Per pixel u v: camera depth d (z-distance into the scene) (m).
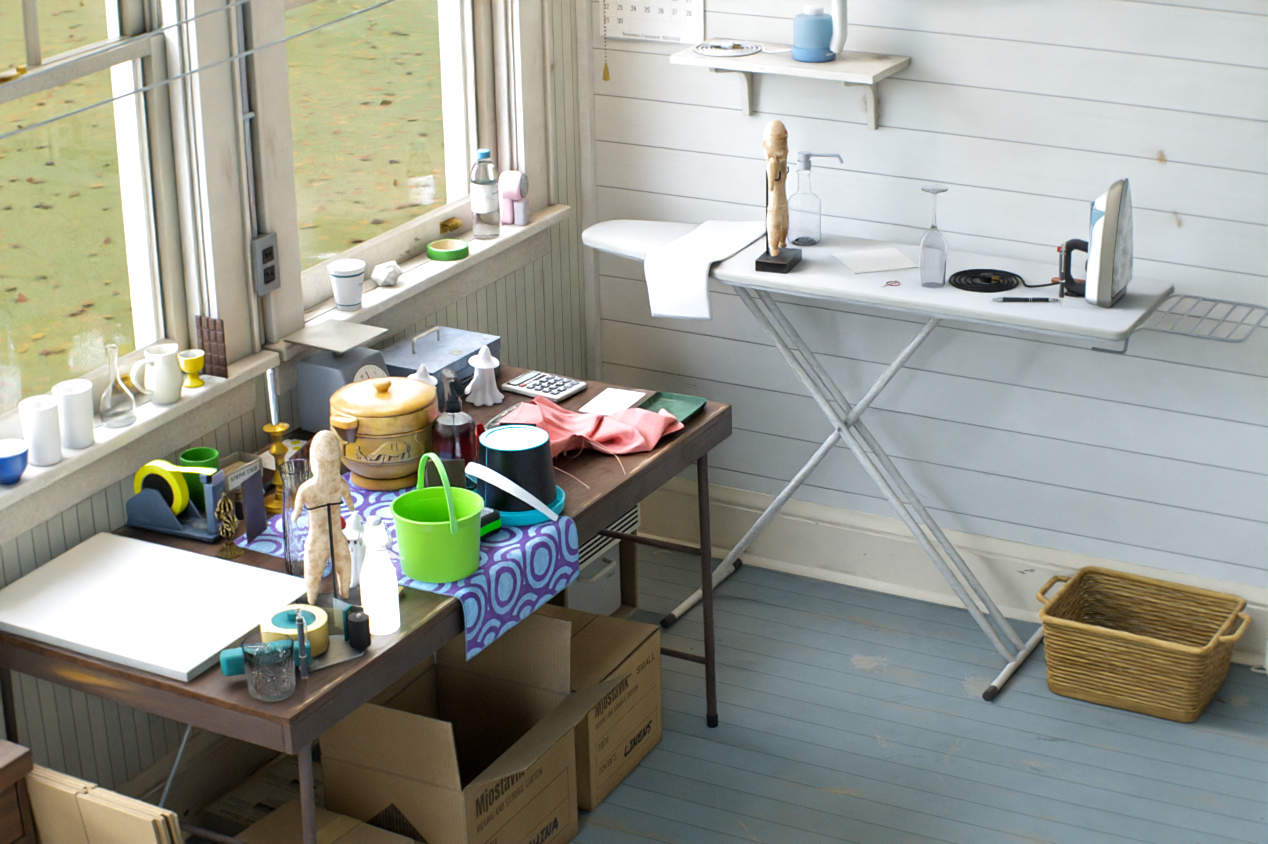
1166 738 4.970
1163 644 4.958
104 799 3.431
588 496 4.403
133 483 4.412
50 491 4.176
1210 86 4.906
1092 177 5.111
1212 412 5.153
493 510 4.236
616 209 5.750
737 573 5.819
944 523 5.589
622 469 4.523
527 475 4.263
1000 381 5.391
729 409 4.829
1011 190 5.218
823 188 5.451
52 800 3.481
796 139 5.443
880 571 5.699
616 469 4.524
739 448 5.805
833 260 5.212
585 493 4.417
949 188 5.292
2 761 3.437
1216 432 5.164
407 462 4.402
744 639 5.477
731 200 5.583
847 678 5.281
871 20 5.247
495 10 5.335
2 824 3.457
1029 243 5.240
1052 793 4.772
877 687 5.236
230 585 4.021
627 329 5.851
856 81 5.074
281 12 4.548
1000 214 5.251
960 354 5.419
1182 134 4.974
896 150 5.326
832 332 5.567
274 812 4.282
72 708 4.346
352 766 4.322
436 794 4.248
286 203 4.670
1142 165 5.044
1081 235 5.171
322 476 3.824
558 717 4.403
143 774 4.556
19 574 4.158
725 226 5.452
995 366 5.384
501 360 5.545
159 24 4.356
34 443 4.094
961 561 5.344
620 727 4.824
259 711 3.632
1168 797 4.736
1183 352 5.141
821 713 5.129
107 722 4.446
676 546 4.944
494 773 4.212
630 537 4.994
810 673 5.308
